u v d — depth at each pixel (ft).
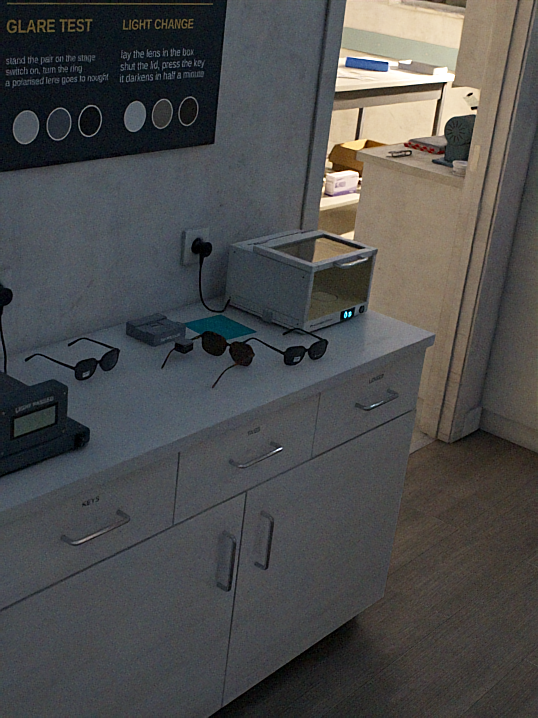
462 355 12.964
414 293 14.222
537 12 11.463
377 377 8.322
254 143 8.725
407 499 12.010
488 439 13.613
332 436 8.101
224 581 7.624
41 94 6.917
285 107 8.873
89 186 7.535
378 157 14.047
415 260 14.093
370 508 8.962
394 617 9.988
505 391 13.463
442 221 13.700
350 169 22.098
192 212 8.433
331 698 8.882
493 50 11.804
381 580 9.583
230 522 7.434
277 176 9.092
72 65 7.029
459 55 13.074
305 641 8.863
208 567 7.410
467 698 9.062
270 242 8.599
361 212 14.460
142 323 8.008
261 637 8.287
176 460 6.739
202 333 8.215
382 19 25.976
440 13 24.878
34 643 6.285
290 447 7.703
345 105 19.683
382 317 8.960
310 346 7.886
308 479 8.041
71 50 6.983
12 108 6.783
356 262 8.404
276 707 8.713
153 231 8.171
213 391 7.296
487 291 12.759
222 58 8.121
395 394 8.427
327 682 9.058
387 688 9.070
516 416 13.446
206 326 8.354
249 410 7.102
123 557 6.656
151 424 6.757
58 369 7.352
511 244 12.924
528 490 12.501
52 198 7.318
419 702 8.952
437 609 10.174
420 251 14.012
